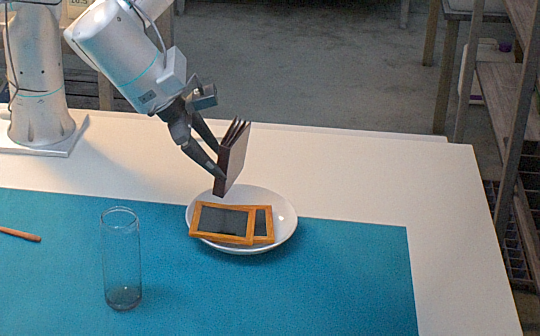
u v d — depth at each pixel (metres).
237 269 1.494
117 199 1.699
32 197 1.717
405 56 3.910
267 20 4.349
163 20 2.745
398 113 3.443
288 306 1.405
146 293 1.447
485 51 3.403
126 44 1.368
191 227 1.526
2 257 1.550
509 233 2.666
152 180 1.757
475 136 3.261
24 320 1.401
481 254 1.505
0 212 1.675
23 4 1.742
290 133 1.904
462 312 1.378
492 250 1.514
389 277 1.459
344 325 1.361
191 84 3.745
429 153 1.807
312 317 1.380
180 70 1.412
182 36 4.212
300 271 1.482
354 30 4.194
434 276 1.458
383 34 4.137
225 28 4.279
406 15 4.152
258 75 3.797
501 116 2.547
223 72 3.838
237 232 1.522
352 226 1.590
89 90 3.185
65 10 2.505
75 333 1.369
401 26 4.186
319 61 3.899
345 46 4.032
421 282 1.446
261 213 1.597
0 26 2.380
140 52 1.382
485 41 3.395
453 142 3.027
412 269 1.477
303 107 3.519
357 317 1.376
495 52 3.391
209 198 1.644
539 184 2.186
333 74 3.776
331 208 1.645
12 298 1.450
